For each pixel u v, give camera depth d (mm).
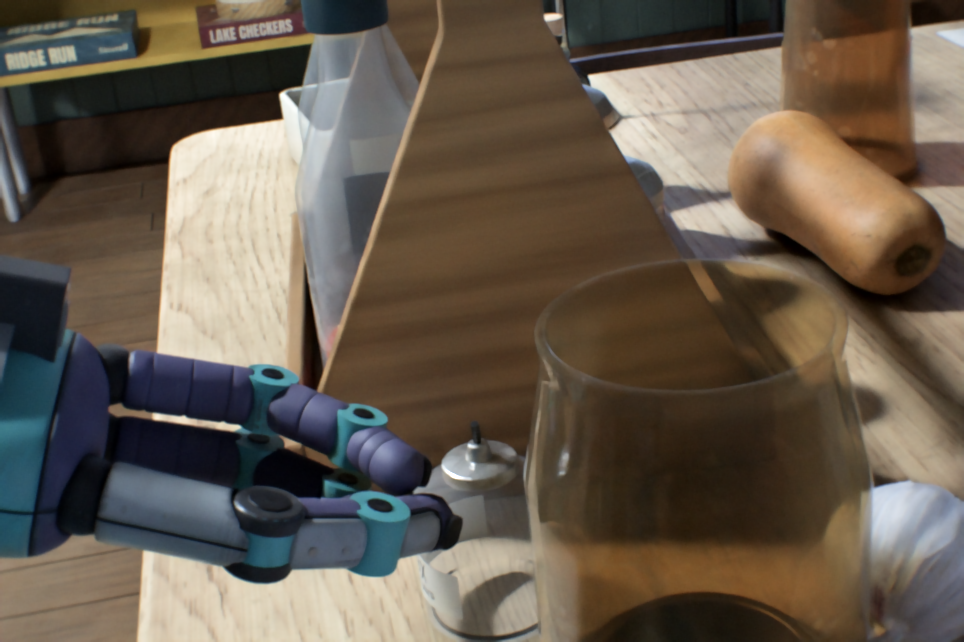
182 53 2947
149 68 3271
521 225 467
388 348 480
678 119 880
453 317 478
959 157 776
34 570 1846
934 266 616
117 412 2221
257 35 2974
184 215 808
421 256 467
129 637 1698
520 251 471
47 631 1725
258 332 657
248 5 2960
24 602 1784
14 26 3073
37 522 321
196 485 331
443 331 479
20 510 318
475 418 495
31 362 335
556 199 464
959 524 393
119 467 329
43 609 1766
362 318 474
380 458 362
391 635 446
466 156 454
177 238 776
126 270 2749
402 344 480
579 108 452
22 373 331
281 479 382
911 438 522
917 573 390
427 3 652
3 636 1724
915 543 391
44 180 3296
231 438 386
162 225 2955
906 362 574
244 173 864
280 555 331
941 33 989
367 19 485
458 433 497
